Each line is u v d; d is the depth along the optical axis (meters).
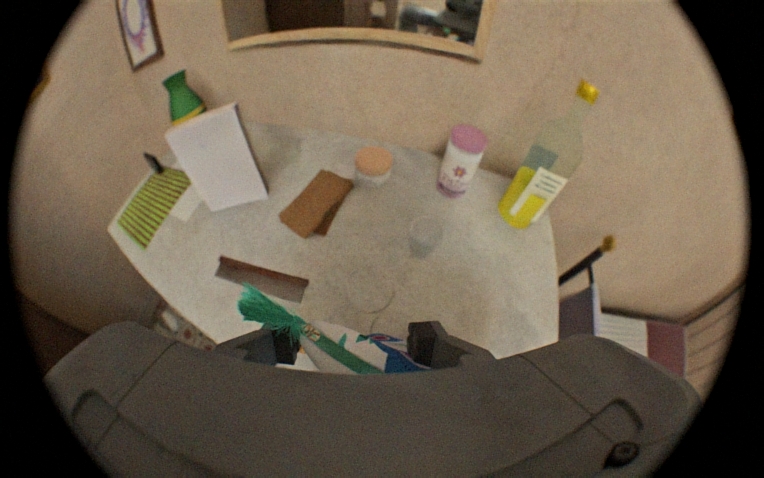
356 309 0.298
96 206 0.524
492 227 0.386
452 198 0.409
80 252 0.429
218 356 0.050
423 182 0.440
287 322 0.081
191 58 0.423
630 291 0.612
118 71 0.399
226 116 0.252
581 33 0.184
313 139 0.509
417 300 0.309
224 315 0.273
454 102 0.405
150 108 0.647
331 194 0.383
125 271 0.760
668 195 0.266
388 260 0.343
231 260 0.321
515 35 0.253
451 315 0.297
